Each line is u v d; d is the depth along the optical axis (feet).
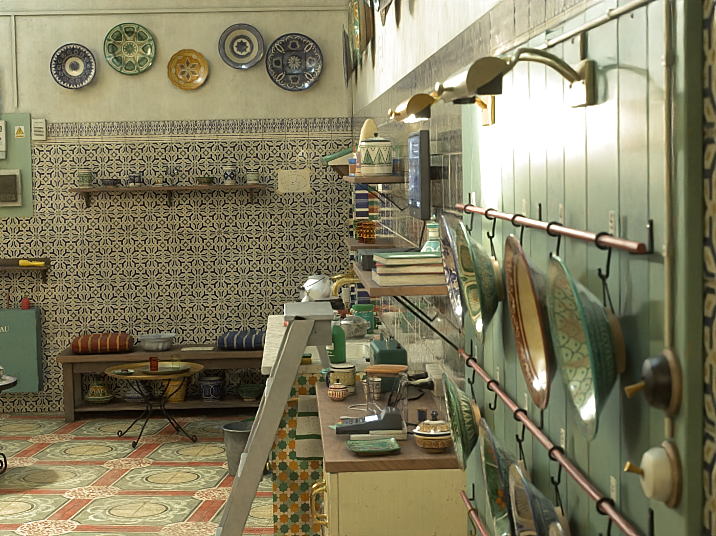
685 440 4.590
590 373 5.603
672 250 4.662
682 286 4.578
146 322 29.479
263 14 29.152
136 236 29.334
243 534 19.334
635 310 5.215
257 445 14.980
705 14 4.457
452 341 11.779
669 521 4.798
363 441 11.278
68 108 29.089
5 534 19.541
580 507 6.306
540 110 7.082
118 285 29.389
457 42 10.952
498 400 8.774
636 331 5.207
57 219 29.222
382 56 19.883
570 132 6.341
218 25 29.121
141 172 29.239
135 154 29.206
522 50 5.669
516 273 6.700
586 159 6.027
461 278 8.856
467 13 10.511
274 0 29.142
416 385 12.451
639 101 5.081
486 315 8.239
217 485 22.362
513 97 7.918
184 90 29.185
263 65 29.231
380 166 16.599
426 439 10.951
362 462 10.791
